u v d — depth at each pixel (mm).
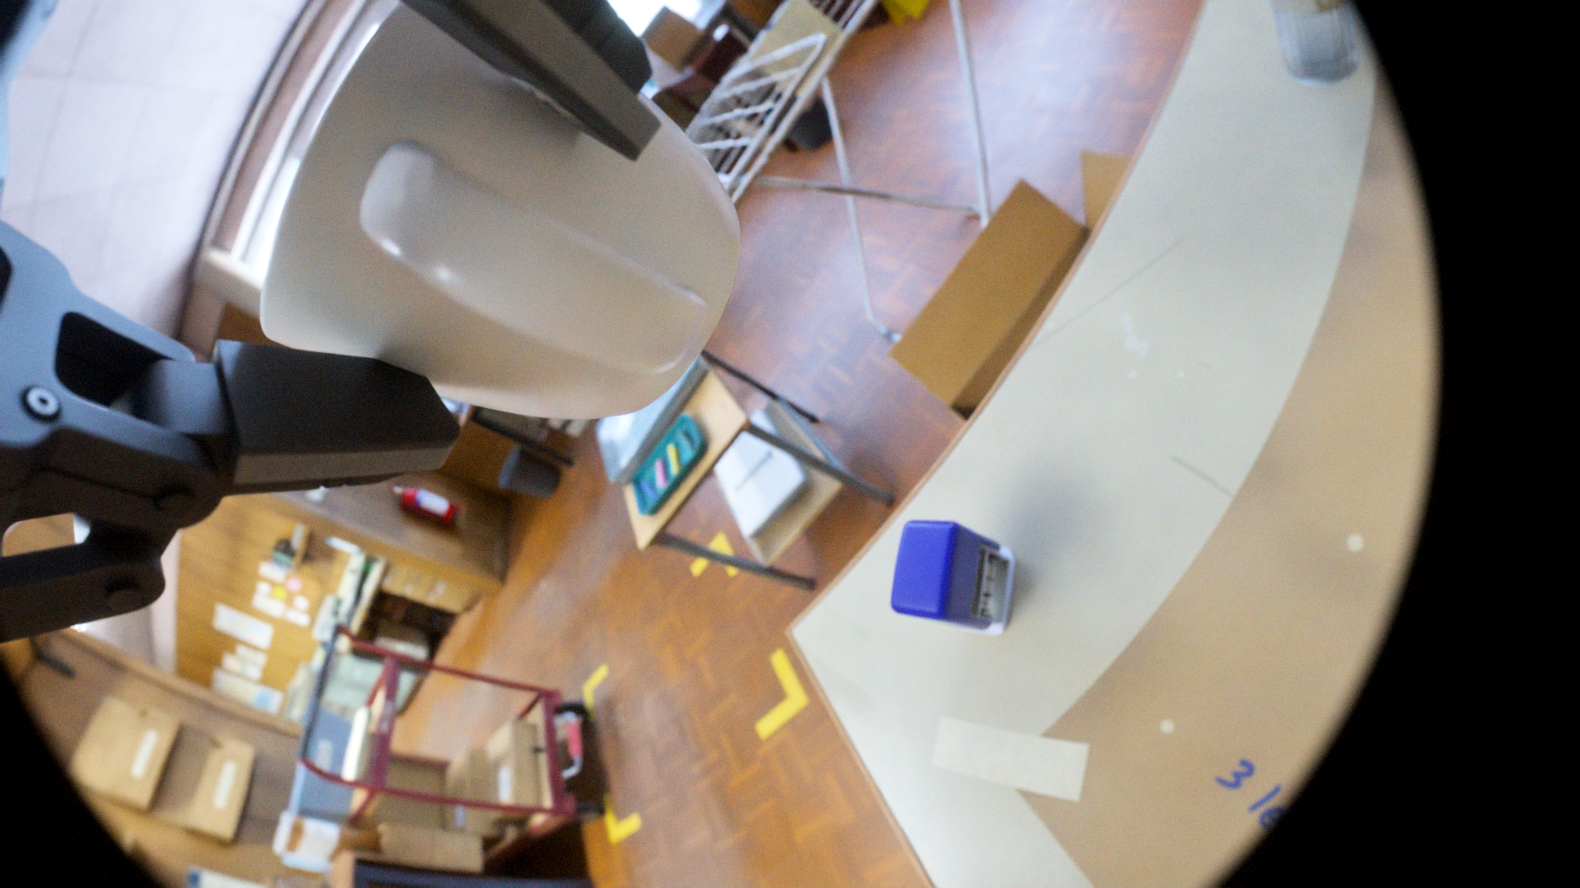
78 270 1293
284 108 2243
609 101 56
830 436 1349
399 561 2609
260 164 2313
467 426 3372
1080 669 148
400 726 3484
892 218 1562
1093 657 146
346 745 1200
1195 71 194
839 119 2210
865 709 215
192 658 3404
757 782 934
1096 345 208
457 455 3434
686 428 972
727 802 955
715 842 903
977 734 165
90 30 806
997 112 1339
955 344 783
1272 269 139
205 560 3102
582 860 1159
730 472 1297
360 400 67
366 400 68
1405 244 82
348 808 1017
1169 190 196
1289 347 125
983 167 774
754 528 1118
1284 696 79
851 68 2375
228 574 3216
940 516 241
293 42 2051
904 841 158
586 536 2277
